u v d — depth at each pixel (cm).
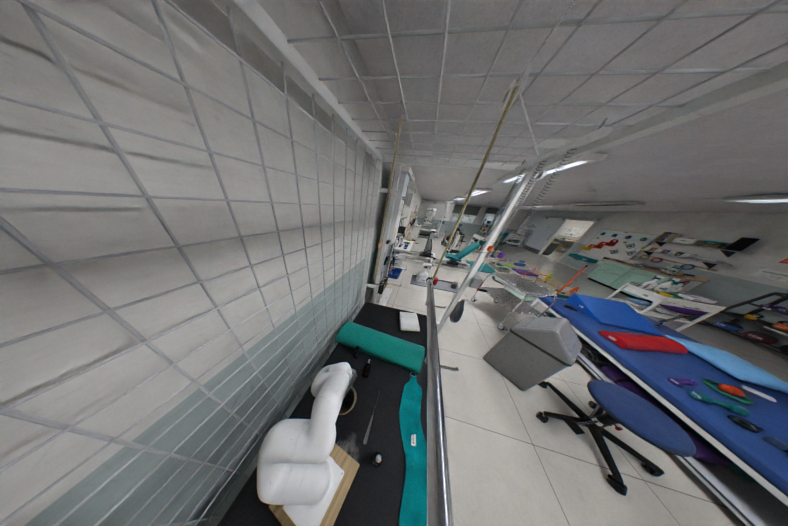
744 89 28.2
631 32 46.9
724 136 87.5
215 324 41.3
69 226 20.6
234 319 45.8
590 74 30.5
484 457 93.0
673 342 142.0
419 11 47.8
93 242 22.4
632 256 397.1
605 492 85.6
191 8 24.4
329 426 38.1
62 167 19.2
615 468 89.0
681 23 43.7
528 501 80.1
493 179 248.9
